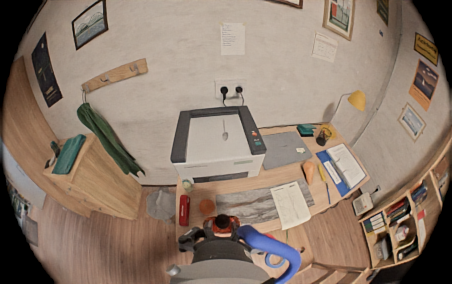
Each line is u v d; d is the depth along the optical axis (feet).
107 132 1.868
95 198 1.705
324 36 1.450
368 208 2.253
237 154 1.557
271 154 2.159
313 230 2.873
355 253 1.661
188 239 0.497
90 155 1.851
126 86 1.688
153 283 1.620
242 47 1.627
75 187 1.279
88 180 1.639
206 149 1.611
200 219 1.459
